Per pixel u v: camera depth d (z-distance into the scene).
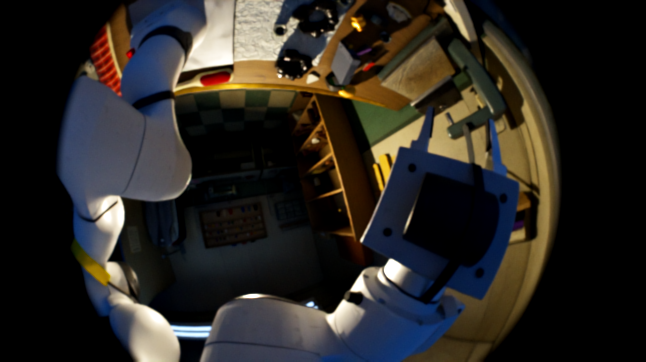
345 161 1.170
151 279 0.813
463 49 0.199
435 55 0.300
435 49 0.273
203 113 1.481
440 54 0.289
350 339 0.060
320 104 1.252
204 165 2.075
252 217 2.171
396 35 0.307
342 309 0.087
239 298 0.089
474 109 0.407
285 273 2.105
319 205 1.685
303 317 0.088
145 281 0.691
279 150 2.402
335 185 1.697
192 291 1.404
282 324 0.070
